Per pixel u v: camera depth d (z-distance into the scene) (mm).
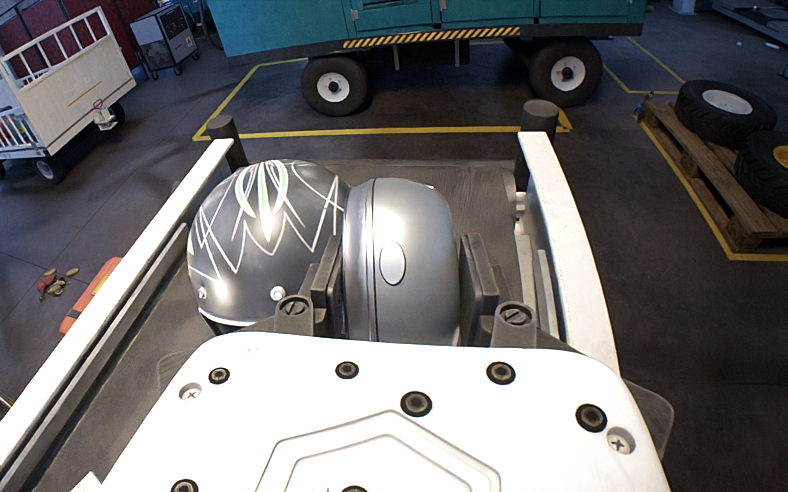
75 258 2521
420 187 135
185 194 829
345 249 129
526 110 578
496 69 2532
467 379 53
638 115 1418
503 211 521
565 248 370
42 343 1939
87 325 601
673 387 581
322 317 110
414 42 2095
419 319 109
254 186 395
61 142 3246
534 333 68
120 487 52
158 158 3325
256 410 62
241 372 73
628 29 1260
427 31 2006
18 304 2308
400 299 112
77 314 1540
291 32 2480
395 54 2427
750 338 475
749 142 683
